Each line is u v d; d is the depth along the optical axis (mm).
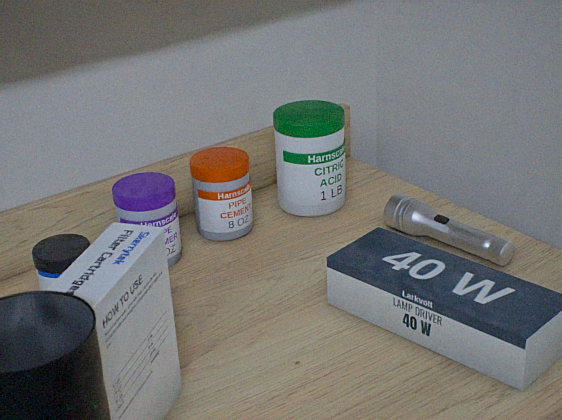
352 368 926
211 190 1143
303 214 1219
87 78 1118
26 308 708
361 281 979
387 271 970
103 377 688
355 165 1359
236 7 1206
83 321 698
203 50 1200
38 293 703
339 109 1201
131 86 1156
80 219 1153
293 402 884
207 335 991
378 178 1315
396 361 932
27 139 1100
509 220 1263
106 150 1167
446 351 929
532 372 882
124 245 801
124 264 771
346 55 1345
